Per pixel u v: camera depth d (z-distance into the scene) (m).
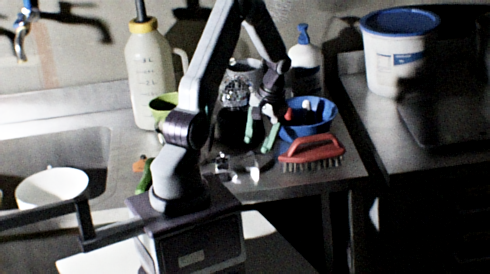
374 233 2.217
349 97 2.338
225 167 2.006
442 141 2.018
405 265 2.097
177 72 2.434
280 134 2.171
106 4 2.329
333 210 2.709
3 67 2.381
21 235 2.026
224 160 2.008
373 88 2.339
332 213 2.713
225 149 2.170
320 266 2.804
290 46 2.440
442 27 2.459
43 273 2.087
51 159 2.396
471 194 2.018
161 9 2.351
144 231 1.650
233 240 1.705
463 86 2.328
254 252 1.893
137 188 1.963
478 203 2.034
